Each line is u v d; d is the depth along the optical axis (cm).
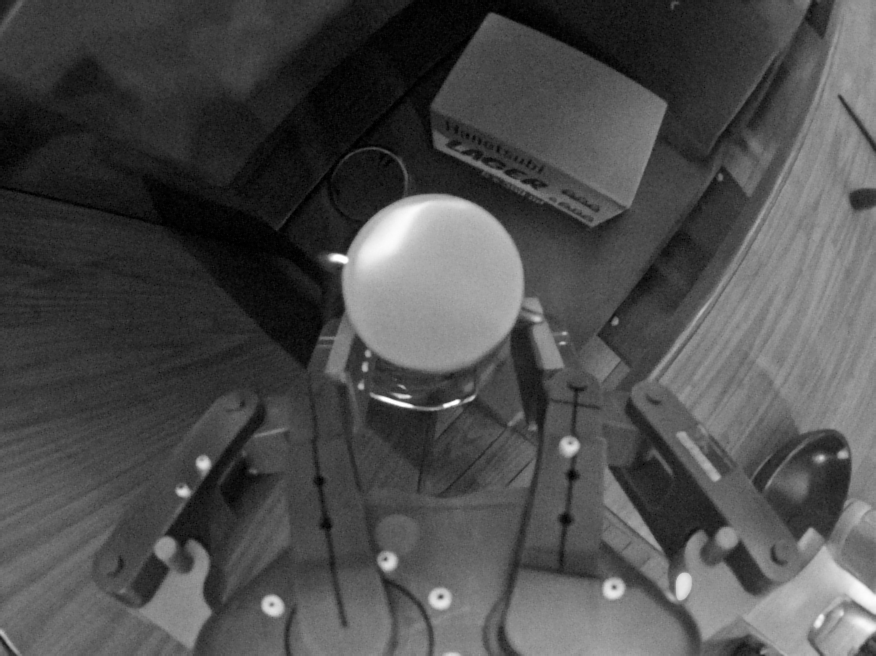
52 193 22.5
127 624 8.2
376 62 45.2
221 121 30.1
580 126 32.8
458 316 7.1
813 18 75.9
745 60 38.1
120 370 18.3
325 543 5.6
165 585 5.6
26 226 17.3
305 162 46.4
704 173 44.6
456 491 92.6
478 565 5.8
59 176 22.1
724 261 20.1
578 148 32.9
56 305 16.5
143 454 15.5
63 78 13.1
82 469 11.7
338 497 6.3
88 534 9.8
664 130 42.6
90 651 6.1
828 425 19.6
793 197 18.7
